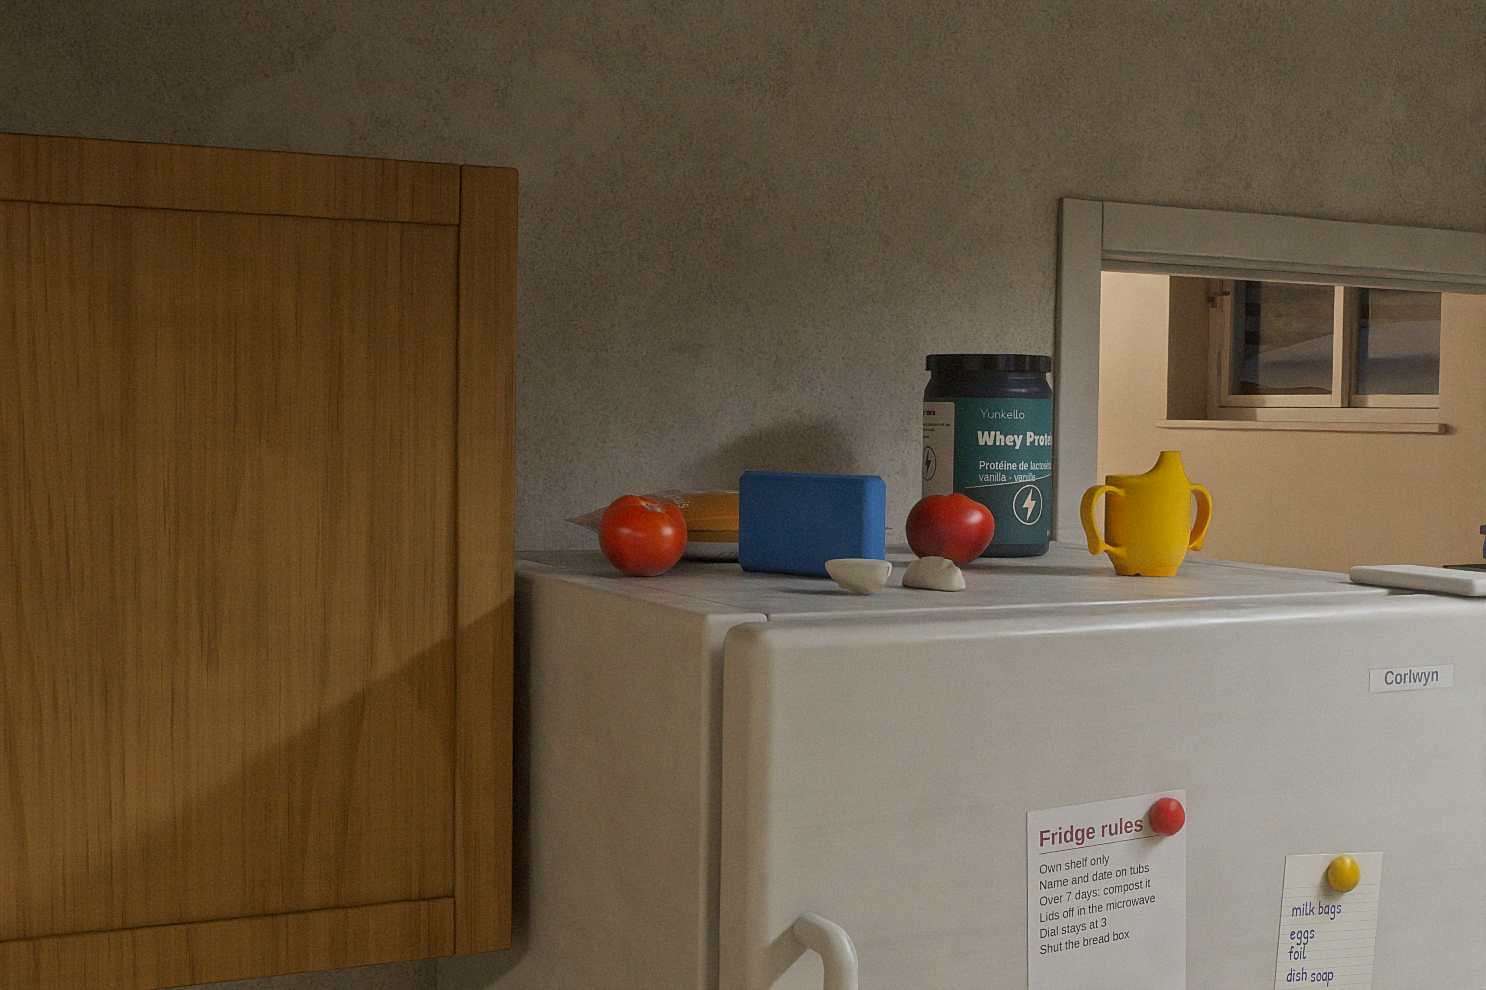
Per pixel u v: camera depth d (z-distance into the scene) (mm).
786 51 2013
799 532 1595
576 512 1930
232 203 1435
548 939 1549
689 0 1960
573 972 1498
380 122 1821
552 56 1896
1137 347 4835
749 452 2015
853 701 1230
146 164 1406
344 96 1804
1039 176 2165
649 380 1959
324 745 1492
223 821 1459
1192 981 1369
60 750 1402
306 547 1479
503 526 1544
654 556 1549
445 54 1847
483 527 1537
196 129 1744
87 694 1409
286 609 1474
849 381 2065
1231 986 1386
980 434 1835
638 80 1939
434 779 1534
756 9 1995
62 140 1378
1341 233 2358
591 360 1929
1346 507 4168
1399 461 4024
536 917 1575
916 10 2083
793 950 1219
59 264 1387
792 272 2028
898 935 1254
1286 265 2336
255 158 1442
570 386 1921
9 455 1377
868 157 2064
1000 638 1280
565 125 1906
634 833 1382
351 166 1475
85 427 1400
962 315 2127
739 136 1993
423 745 1528
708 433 1992
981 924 1283
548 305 1906
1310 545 4271
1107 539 1661
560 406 1917
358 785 1506
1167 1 2237
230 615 1455
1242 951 1389
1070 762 1310
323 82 1794
